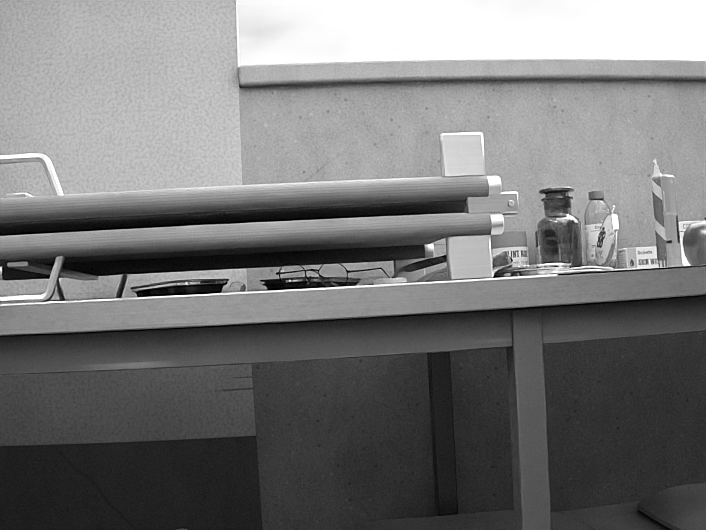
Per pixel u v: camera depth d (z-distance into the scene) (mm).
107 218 1125
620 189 1873
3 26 1759
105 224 1191
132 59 1783
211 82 1797
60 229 1216
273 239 1115
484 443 1804
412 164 1828
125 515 1716
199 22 1803
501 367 1818
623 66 1873
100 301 1033
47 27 1768
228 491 1741
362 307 1065
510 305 1084
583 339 1115
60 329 1025
